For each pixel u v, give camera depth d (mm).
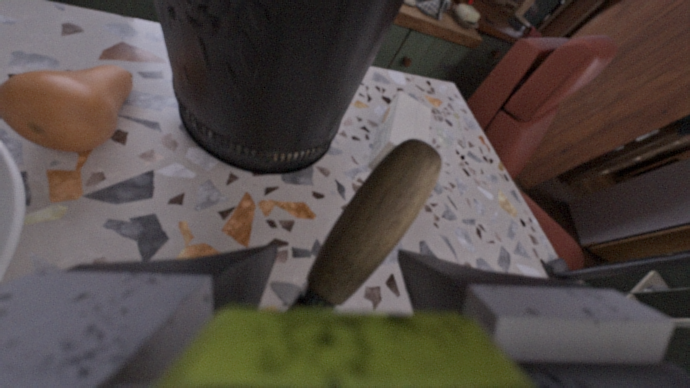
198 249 232
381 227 95
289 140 250
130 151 247
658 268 331
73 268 58
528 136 888
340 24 157
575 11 1796
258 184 287
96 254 201
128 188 231
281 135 240
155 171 248
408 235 343
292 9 142
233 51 165
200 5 147
